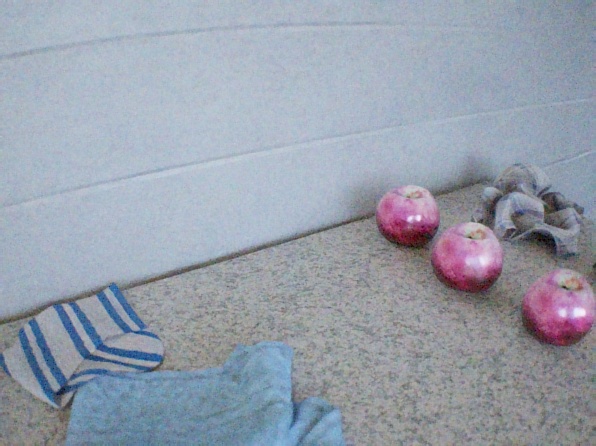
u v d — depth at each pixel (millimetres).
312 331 492
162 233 566
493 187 750
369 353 465
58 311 484
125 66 469
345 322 506
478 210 680
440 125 765
